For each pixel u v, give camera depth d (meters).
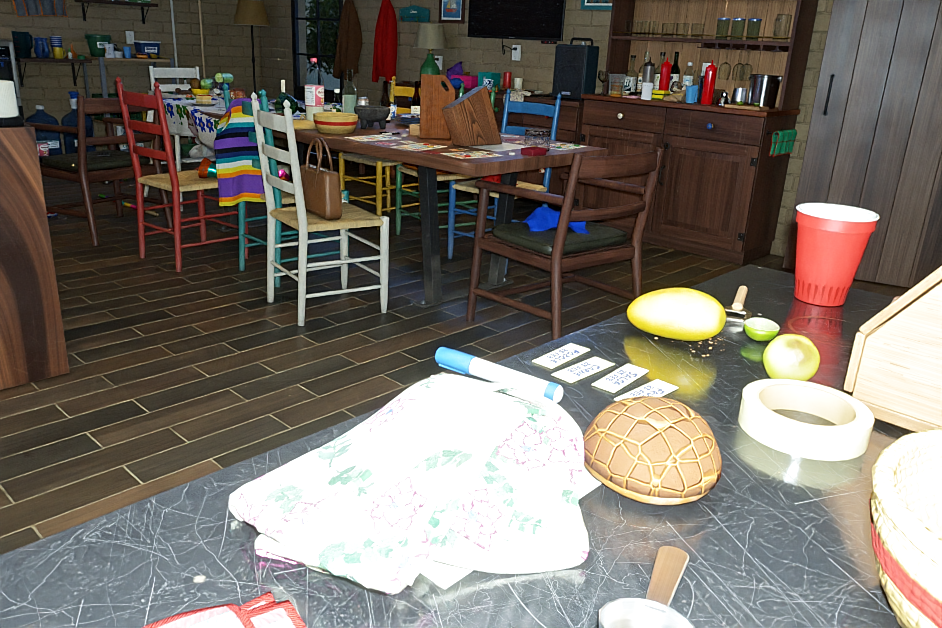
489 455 0.507
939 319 0.616
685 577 0.464
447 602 0.434
